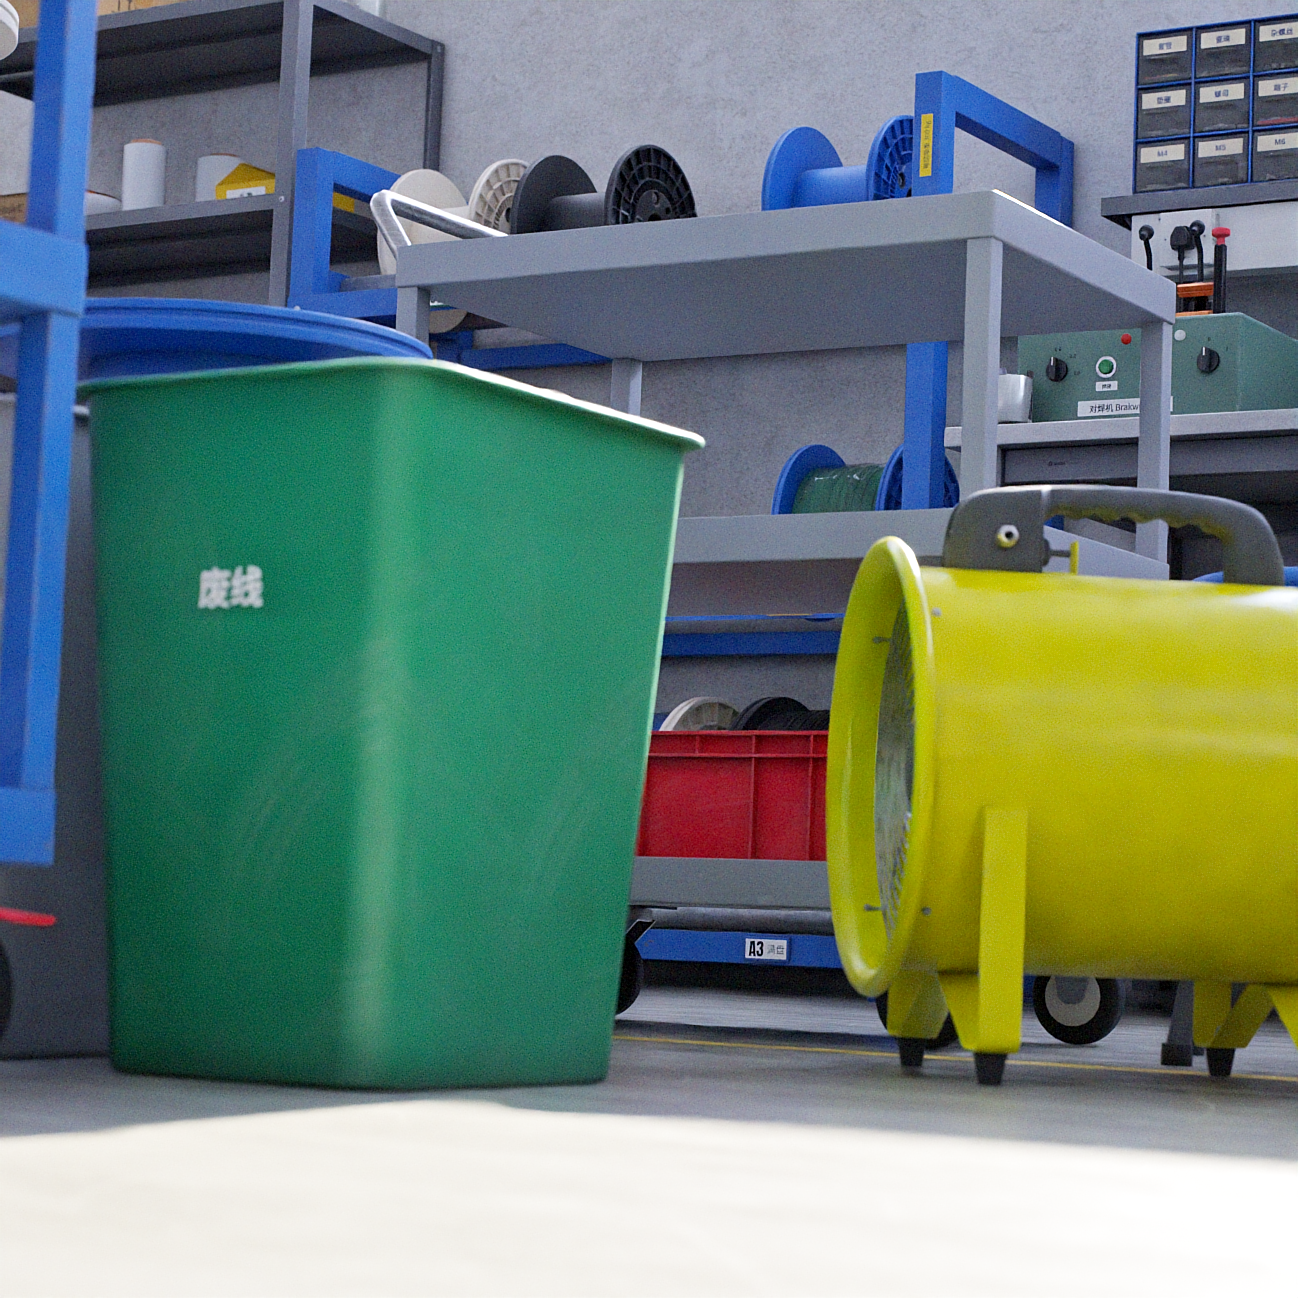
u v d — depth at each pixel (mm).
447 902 1944
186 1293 885
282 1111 1692
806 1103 1971
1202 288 4734
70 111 1900
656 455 2122
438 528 1918
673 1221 1157
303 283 5622
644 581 2117
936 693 2296
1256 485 4875
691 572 3155
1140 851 2312
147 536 1994
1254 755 2317
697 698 5342
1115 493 2467
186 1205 1143
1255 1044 3484
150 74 6433
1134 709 2313
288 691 1929
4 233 1847
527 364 5910
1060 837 2302
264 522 1944
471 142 6082
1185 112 5197
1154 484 3296
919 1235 1140
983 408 2931
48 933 2134
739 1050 2767
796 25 5715
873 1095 2098
